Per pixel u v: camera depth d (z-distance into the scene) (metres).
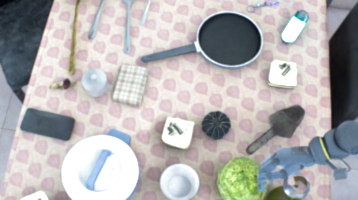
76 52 1.333
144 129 1.235
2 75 2.135
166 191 1.145
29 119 1.230
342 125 0.891
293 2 1.428
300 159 0.910
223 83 1.298
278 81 1.258
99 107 1.260
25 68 1.644
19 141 1.212
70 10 1.399
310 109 1.269
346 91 1.352
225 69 1.318
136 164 1.111
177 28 1.375
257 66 1.324
